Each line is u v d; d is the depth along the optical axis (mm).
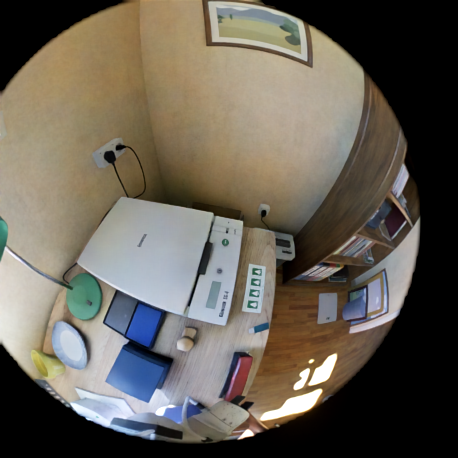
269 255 358
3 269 91
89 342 198
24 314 115
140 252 310
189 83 436
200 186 920
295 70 223
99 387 97
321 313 656
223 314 228
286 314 765
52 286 267
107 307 276
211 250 322
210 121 573
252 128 536
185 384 152
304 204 742
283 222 929
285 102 374
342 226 432
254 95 407
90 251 310
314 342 510
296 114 392
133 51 260
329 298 716
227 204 974
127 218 378
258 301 279
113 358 183
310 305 756
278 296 877
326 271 654
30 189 188
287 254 788
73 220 363
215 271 289
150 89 483
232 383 126
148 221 368
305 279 827
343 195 438
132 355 170
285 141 518
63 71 100
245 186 812
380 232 290
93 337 212
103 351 190
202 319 225
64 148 263
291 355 509
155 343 227
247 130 553
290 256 781
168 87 467
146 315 262
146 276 273
